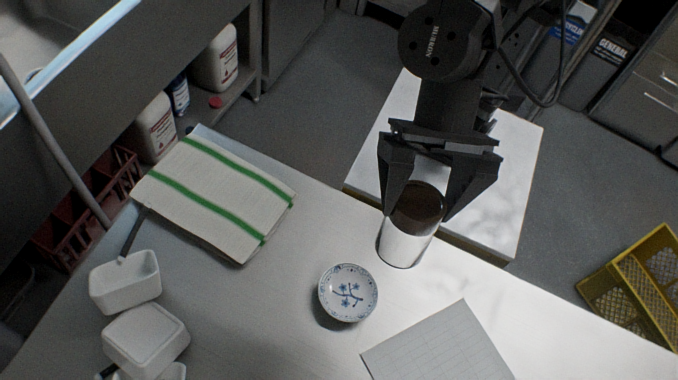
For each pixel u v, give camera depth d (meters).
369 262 0.811
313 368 0.704
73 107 0.997
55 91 0.910
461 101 0.451
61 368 0.633
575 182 2.225
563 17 0.564
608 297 1.931
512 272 1.907
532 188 2.155
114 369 0.644
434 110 0.457
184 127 1.729
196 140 0.849
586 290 1.882
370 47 2.441
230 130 2.007
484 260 0.896
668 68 2.017
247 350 0.700
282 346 0.712
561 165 2.264
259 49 1.869
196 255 0.760
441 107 0.453
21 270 1.348
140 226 0.740
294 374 0.695
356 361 0.721
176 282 0.732
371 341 0.741
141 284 0.640
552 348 0.792
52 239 1.380
